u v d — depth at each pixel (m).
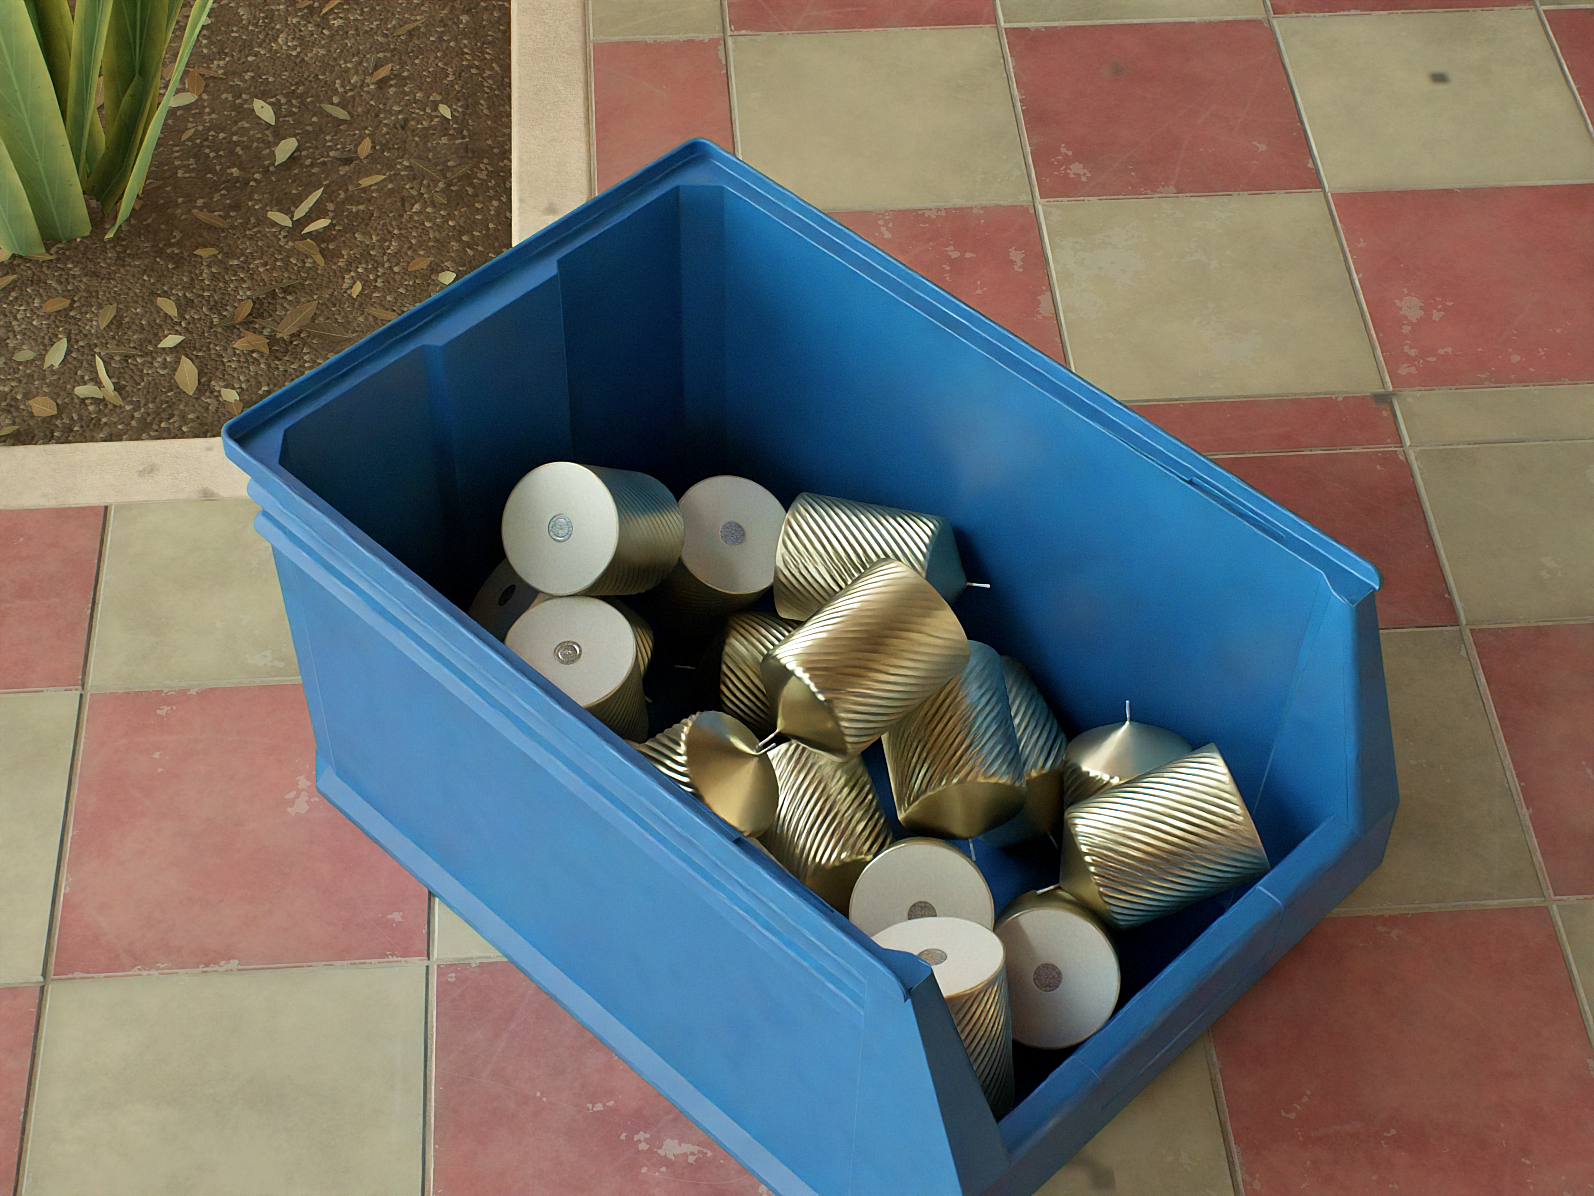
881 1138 1.233
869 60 1.982
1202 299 1.812
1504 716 1.573
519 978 1.444
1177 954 1.452
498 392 1.454
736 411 1.600
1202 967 1.295
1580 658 1.604
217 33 2.117
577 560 1.429
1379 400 1.748
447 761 1.384
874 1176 1.261
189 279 1.923
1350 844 1.347
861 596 1.361
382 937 1.460
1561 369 1.771
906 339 1.441
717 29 2.005
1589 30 2.017
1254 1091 1.403
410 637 1.331
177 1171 1.364
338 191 1.989
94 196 1.953
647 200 1.477
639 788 1.208
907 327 1.435
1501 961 1.459
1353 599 1.288
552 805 1.317
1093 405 1.374
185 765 1.537
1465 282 1.827
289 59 2.095
